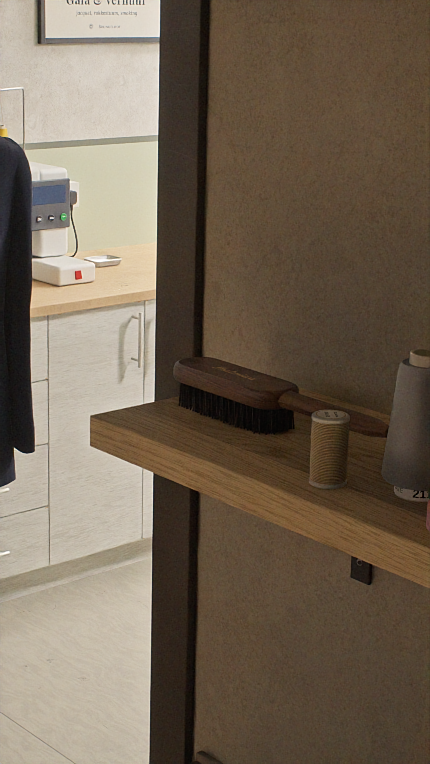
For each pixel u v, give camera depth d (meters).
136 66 4.902
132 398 4.418
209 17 1.432
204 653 1.602
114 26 4.797
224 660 1.577
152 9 4.883
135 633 4.155
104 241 4.974
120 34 4.819
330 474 1.131
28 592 4.396
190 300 1.504
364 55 1.288
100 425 1.300
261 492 1.148
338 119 1.324
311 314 1.391
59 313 4.144
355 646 1.418
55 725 3.636
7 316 2.965
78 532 4.394
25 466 4.209
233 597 1.548
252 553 1.513
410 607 1.353
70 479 4.329
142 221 5.064
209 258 1.490
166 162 1.498
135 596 4.402
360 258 1.331
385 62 1.271
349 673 1.430
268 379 1.286
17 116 4.637
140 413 1.319
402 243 1.289
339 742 1.458
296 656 1.486
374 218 1.310
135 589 4.452
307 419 1.314
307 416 1.323
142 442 1.256
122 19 4.812
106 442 1.297
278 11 1.360
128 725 3.645
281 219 1.401
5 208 2.857
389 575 1.367
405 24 1.247
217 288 1.488
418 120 1.253
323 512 1.098
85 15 4.713
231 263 1.466
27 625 4.188
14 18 4.552
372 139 1.297
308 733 1.491
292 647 1.489
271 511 1.143
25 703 3.742
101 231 4.956
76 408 4.285
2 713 3.688
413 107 1.255
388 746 1.405
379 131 1.289
